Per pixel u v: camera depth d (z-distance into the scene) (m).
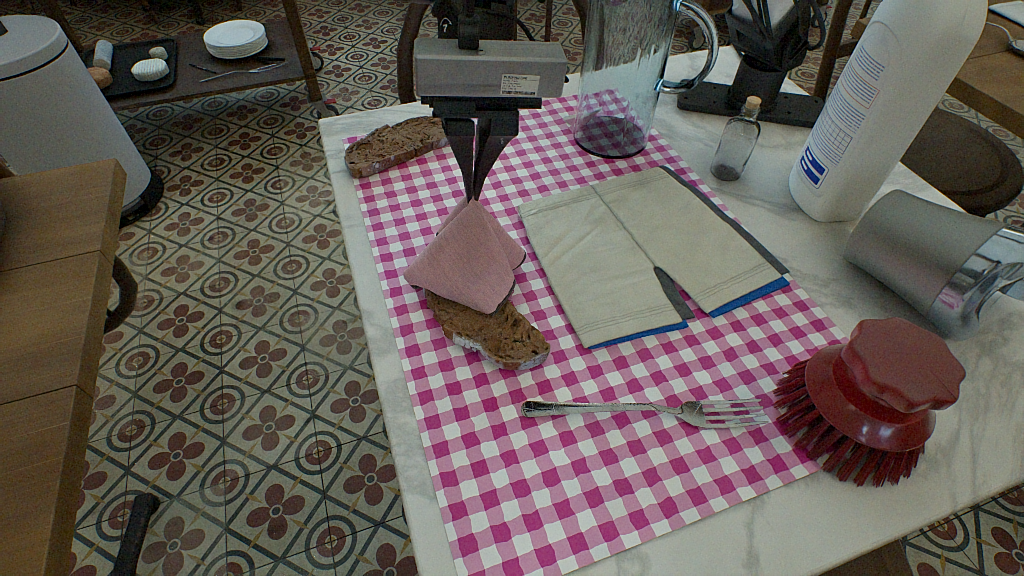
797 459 0.433
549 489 0.416
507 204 0.631
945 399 0.362
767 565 0.384
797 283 0.556
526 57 0.314
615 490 0.416
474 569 0.380
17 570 0.379
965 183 1.118
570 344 0.504
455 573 0.379
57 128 1.424
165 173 1.850
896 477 0.415
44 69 1.346
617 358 0.493
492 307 0.504
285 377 1.335
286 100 2.153
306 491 1.155
